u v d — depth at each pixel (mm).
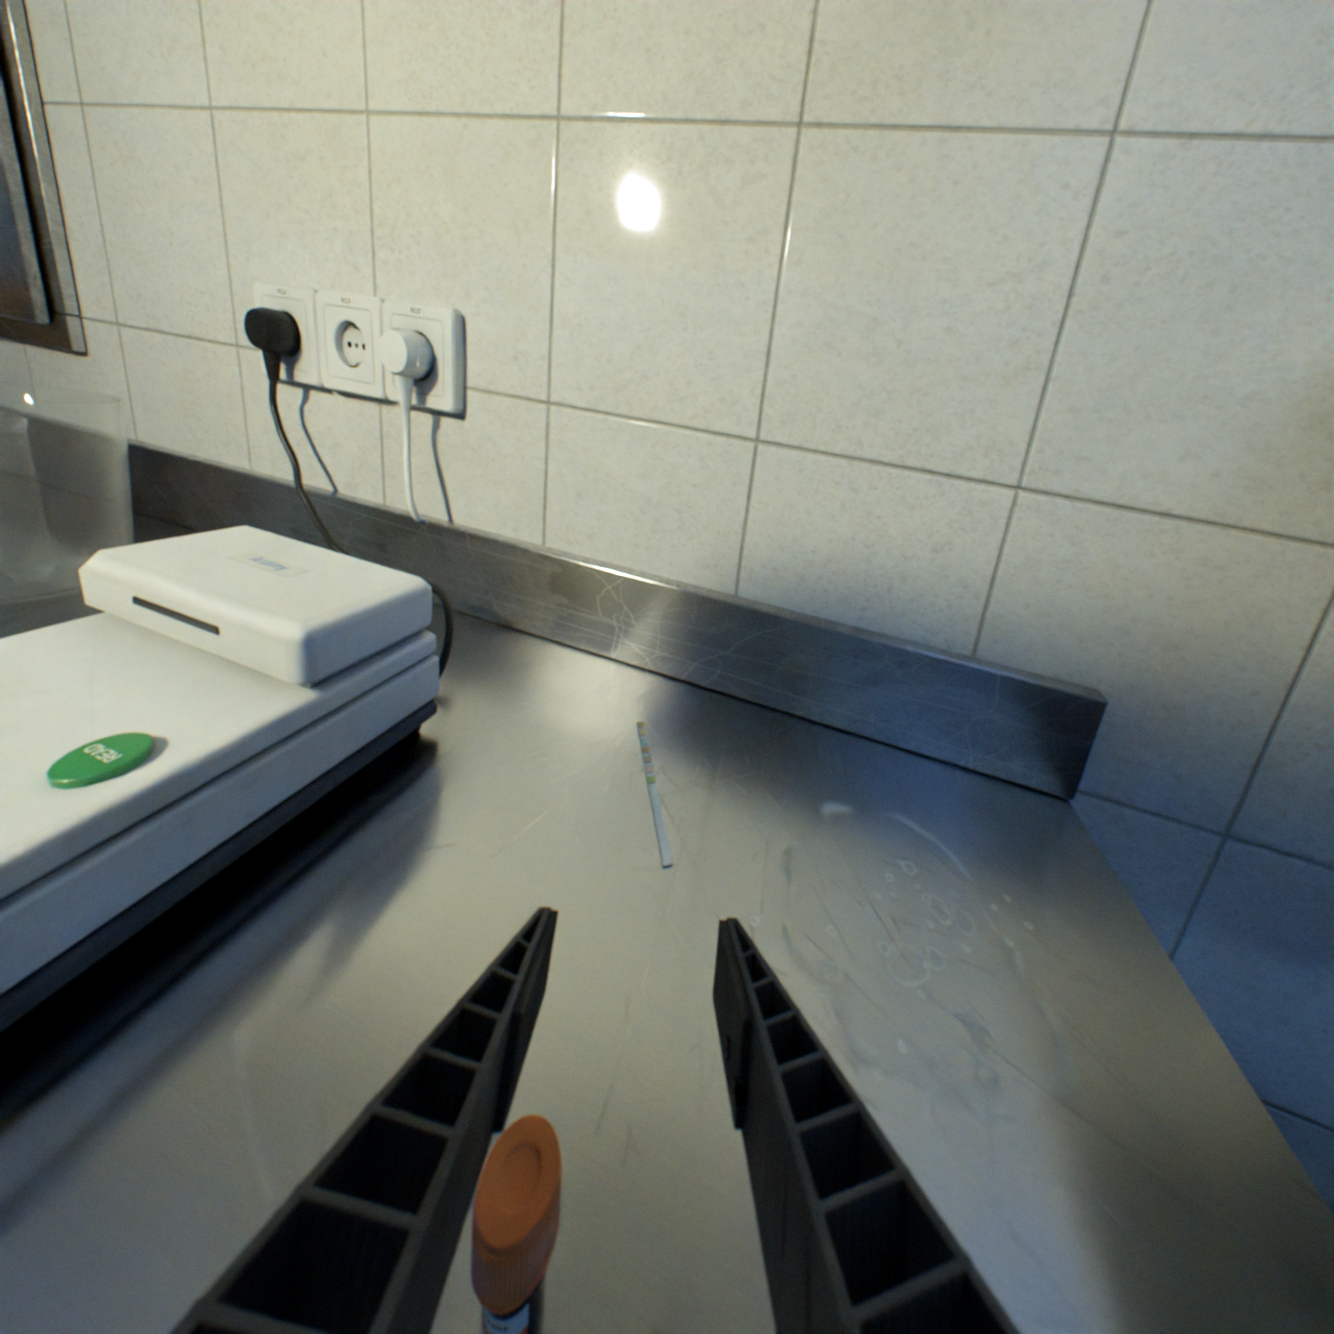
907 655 338
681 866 237
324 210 415
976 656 342
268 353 423
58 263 504
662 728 334
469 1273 121
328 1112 143
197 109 430
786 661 364
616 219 349
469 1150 63
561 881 220
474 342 401
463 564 430
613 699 356
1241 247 262
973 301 300
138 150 458
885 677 346
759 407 348
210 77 419
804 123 306
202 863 185
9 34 456
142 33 430
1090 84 265
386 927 191
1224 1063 193
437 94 367
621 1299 121
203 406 502
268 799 203
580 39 332
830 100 299
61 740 174
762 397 346
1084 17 261
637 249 350
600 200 350
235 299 462
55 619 340
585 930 202
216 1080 146
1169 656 309
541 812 254
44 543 441
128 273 493
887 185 300
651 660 396
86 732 179
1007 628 333
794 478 352
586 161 347
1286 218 255
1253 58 246
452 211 383
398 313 401
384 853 220
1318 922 317
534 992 90
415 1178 57
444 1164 55
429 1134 58
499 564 419
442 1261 57
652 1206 136
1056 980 214
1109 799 337
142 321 502
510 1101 80
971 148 285
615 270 357
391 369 385
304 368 439
